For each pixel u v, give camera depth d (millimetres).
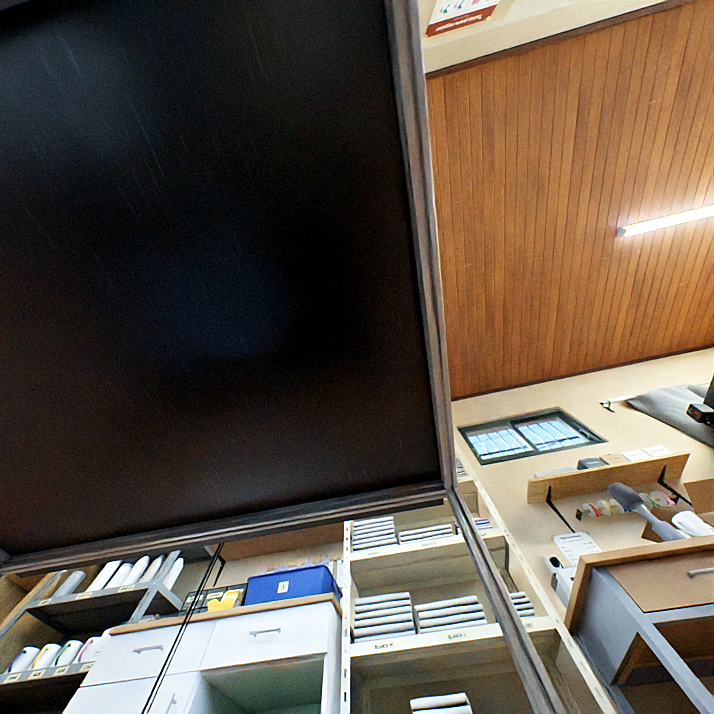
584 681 954
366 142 342
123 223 374
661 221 2054
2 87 310
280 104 324
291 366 478
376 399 514
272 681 930
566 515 1480
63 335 442
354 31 299
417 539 1232
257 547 1645
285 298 425
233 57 305
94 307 423
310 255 399
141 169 348
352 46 304
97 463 565
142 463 569
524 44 1619
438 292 396
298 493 622
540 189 1996
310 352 467
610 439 1873
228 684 931
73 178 350
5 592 1560
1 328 434
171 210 369
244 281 412
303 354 469
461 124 1817
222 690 953
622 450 1771
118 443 543
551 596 1185
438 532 1226
